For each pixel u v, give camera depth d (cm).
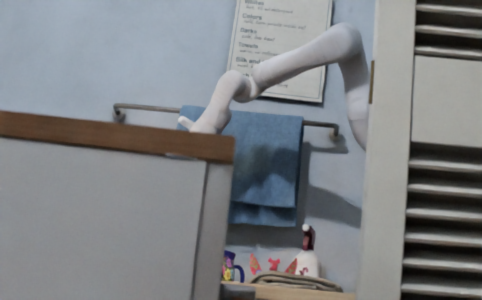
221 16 287.8
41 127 69.6
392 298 108.0
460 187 112.7
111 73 282.8
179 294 66.1
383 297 108.1
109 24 288.1
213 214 68.2
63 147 69.2
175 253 67.0
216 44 284.9
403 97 115.9
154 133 69.8
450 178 118.0
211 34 286.0
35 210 67.6
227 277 231.3
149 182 68.6
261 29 283.6
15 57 285.5
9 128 69.5
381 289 108.4
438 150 117.4
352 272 261.6
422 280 110.0
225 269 231.3
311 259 246.1
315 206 268.0
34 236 67.0
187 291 66.2
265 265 262.9
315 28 283.3
